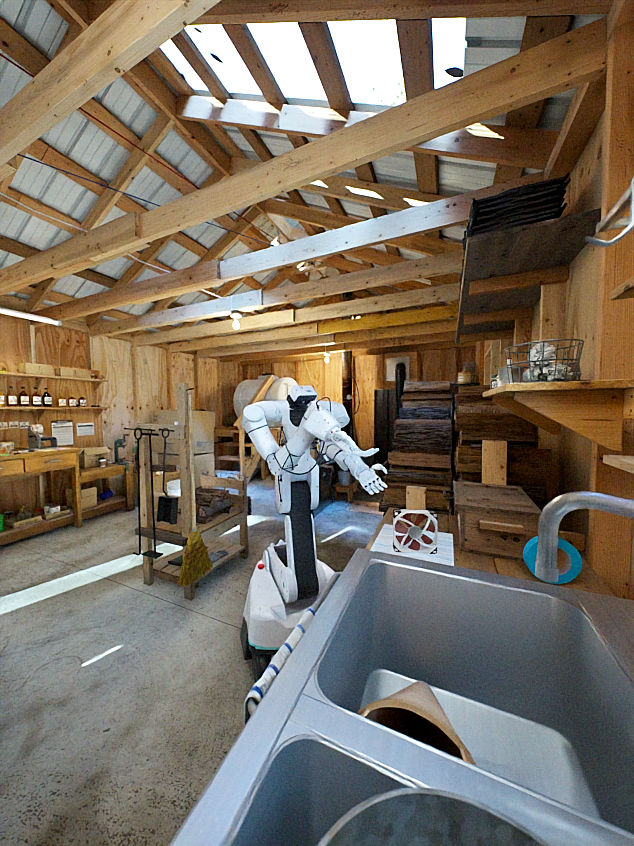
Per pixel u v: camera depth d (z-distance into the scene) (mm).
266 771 338
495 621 686
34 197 2577
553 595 643
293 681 448
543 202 1172
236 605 1979
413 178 2142
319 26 1371
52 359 3664
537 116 1343
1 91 1977
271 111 1969
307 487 1511
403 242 2835
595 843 279
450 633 728
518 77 950
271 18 1279
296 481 1545
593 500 373
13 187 2456
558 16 1010
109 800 997
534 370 834
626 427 859
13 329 3332
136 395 4568
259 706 411
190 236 3569
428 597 745
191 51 1835
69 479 3845
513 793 315
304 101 1888
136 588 2181
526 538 927
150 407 4880
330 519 3485
